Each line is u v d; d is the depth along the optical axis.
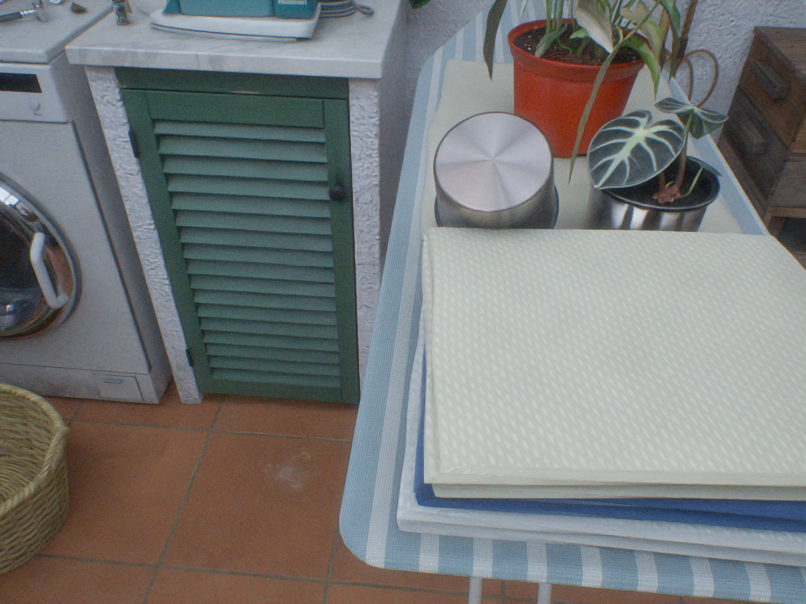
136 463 1.471
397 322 0.525
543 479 0.343
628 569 0.370
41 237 1.232
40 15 1.153
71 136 1.150
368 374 0.484
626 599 1.252
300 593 1.251
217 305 1.415
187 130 1.152
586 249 0.492
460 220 0.519
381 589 1.260
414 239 0.614
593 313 0.433
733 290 0.455
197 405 1.603
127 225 1.369
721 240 0.503
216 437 1.530
